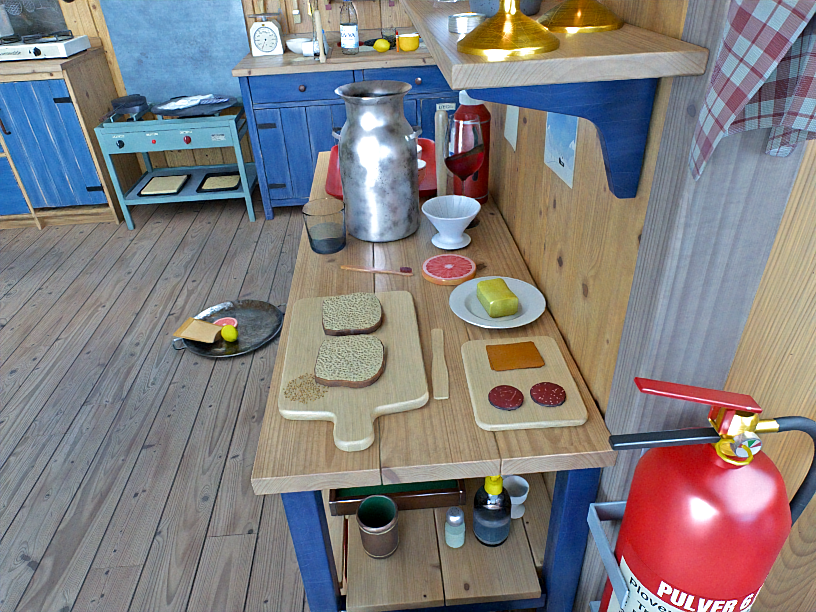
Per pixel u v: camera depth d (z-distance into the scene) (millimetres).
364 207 1171
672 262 550
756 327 625
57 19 3180
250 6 3208
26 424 1926
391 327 919
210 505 1612
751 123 470
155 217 3372
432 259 1118
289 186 3168
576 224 815
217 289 2628
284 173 3125
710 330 598
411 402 772
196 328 2288
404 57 2821
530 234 1069
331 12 3249
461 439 732
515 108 1109
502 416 747
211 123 2944
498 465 707
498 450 719
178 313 2470
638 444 543
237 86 3406
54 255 3006
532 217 1046
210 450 1788
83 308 2542
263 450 732
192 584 1414
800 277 592
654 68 459
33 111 2943
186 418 1915
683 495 555
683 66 460
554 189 901
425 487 1073
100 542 1527
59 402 2014
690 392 517
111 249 3035
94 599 1393
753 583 570
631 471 713
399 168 1133
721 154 492
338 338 878
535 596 915
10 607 1385
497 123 1291
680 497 557
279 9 3185
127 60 3292
